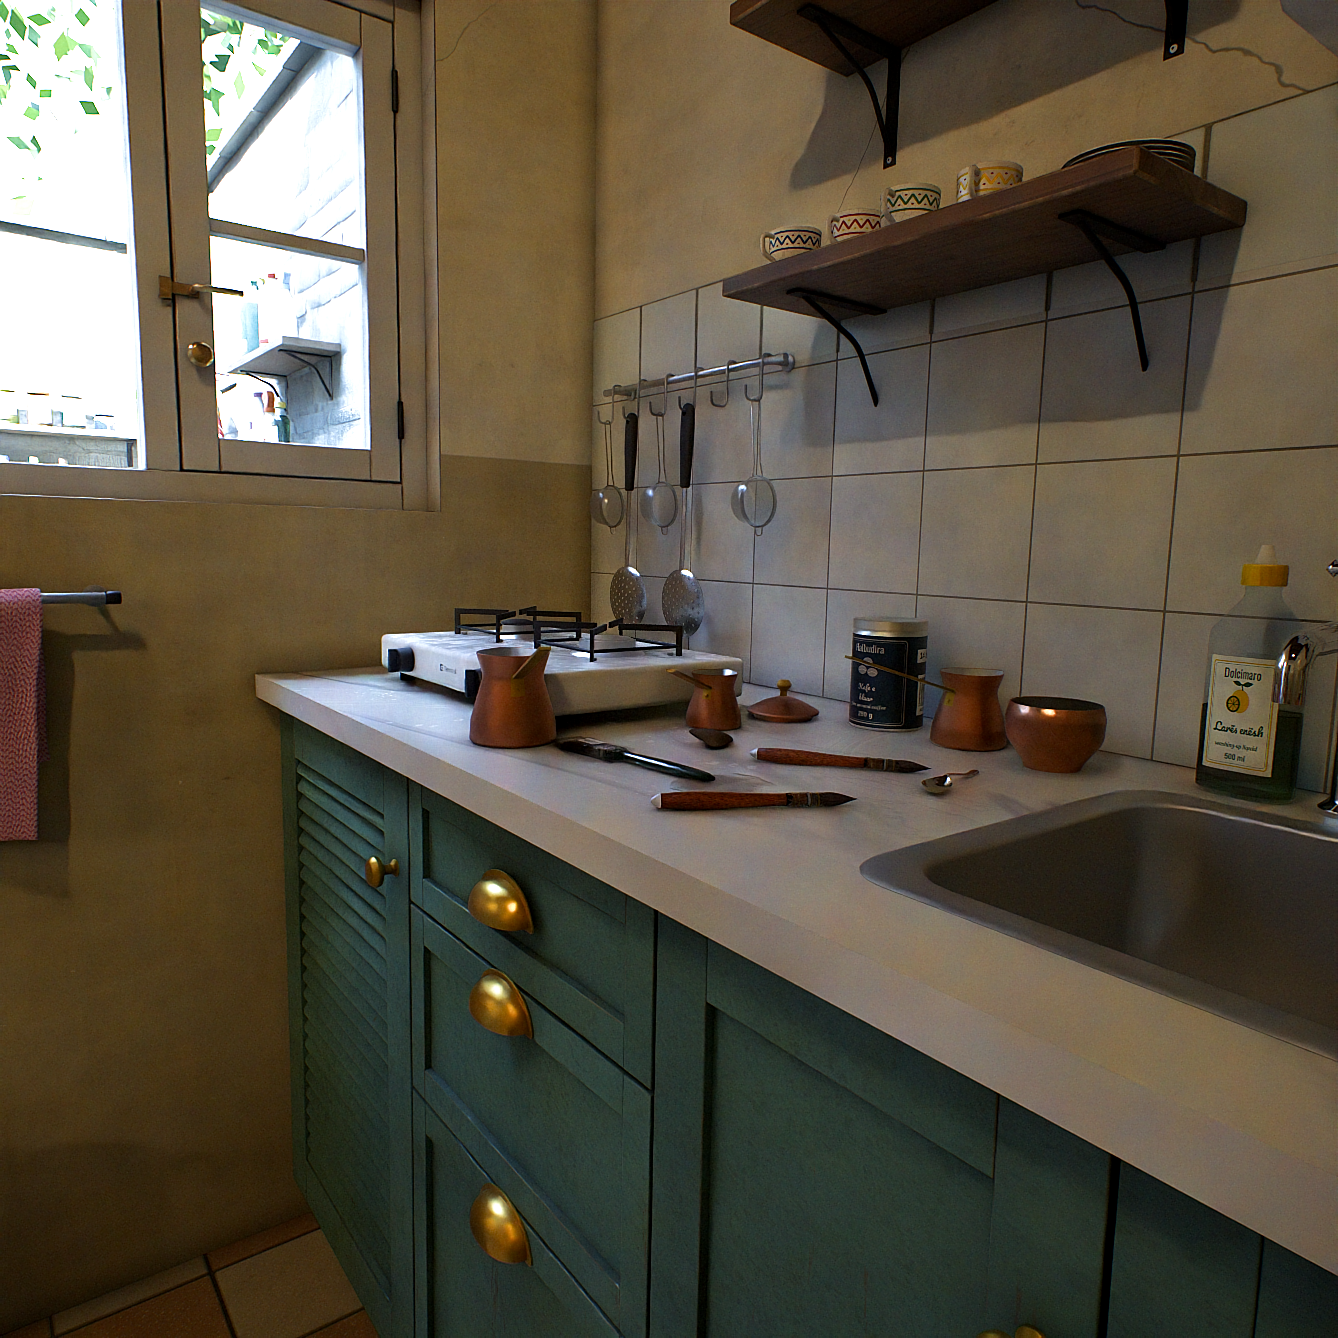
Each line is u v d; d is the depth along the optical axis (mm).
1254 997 749
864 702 1089
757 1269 615
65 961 1322
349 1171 1285
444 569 1592
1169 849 792
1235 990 760
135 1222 1417
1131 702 969
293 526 1438
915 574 1175
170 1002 1410
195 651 1377
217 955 1443
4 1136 1303
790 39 1131
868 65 1188
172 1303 1387
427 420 1596
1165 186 775
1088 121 972
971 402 1097
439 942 981
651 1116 690
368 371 1534
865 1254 538
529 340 1638
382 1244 1191
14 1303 1335
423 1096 1041
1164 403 926
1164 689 942
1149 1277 398
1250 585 803
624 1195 723
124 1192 1403
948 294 1110
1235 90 864
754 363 1322
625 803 760
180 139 1340
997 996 445
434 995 1020
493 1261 939
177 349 1369
